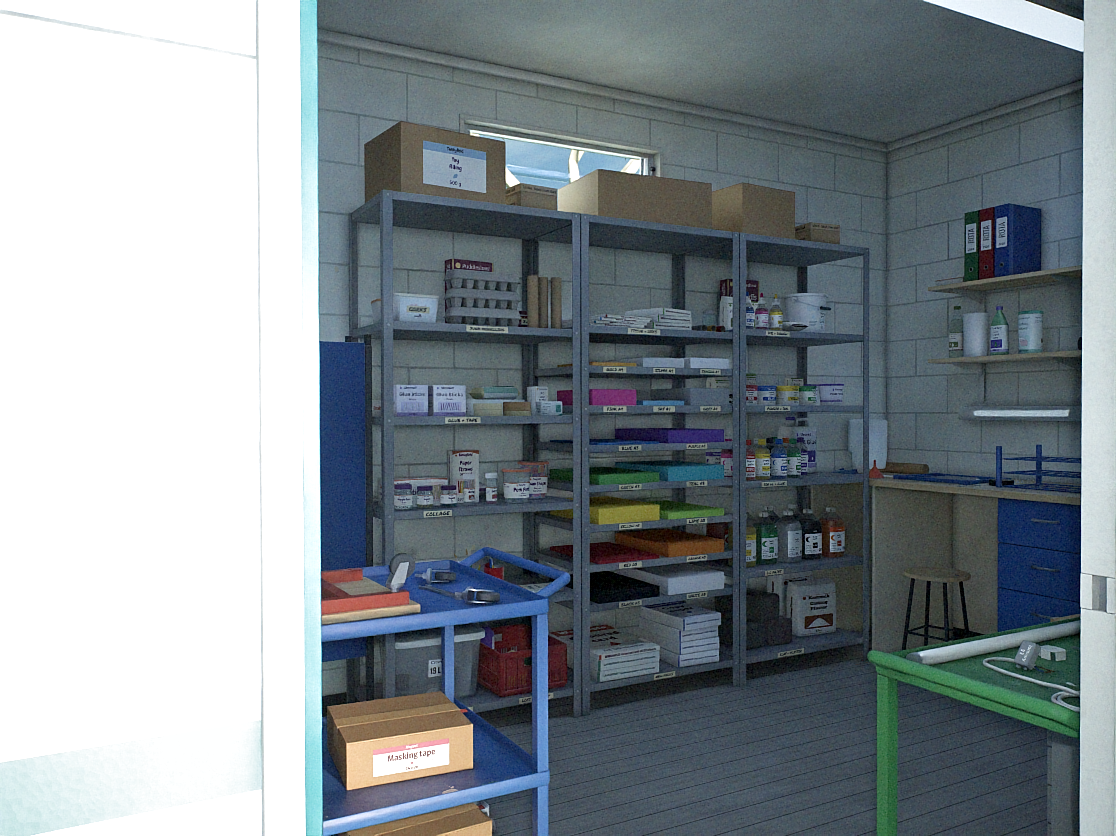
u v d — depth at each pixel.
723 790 2.850
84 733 0.407
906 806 2.731
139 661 0.418
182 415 0.426
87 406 0.406
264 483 0.437
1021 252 4.103
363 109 3.551
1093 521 1.018
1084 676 1.029
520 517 3.907
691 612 3.918
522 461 3.660
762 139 4.548
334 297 3.503
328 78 3.482
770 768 3.024
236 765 0.439
